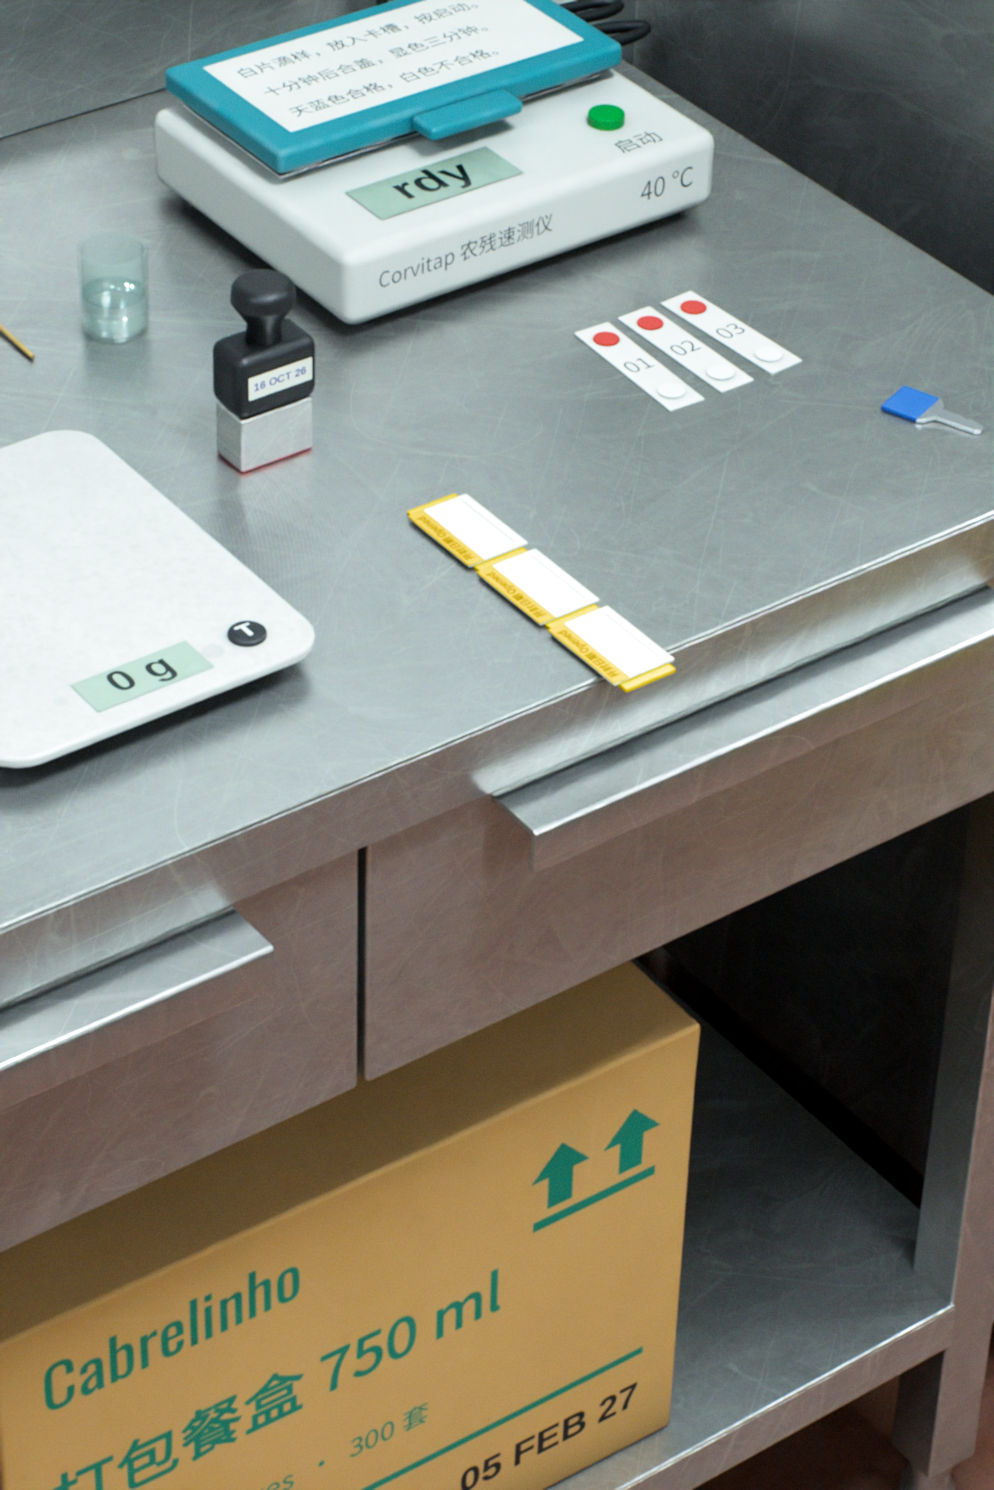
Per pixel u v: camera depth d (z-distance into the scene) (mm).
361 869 1713
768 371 1936
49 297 1978
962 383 1934
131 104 2148
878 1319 2247
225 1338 1896
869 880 2395
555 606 1762
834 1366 2216
